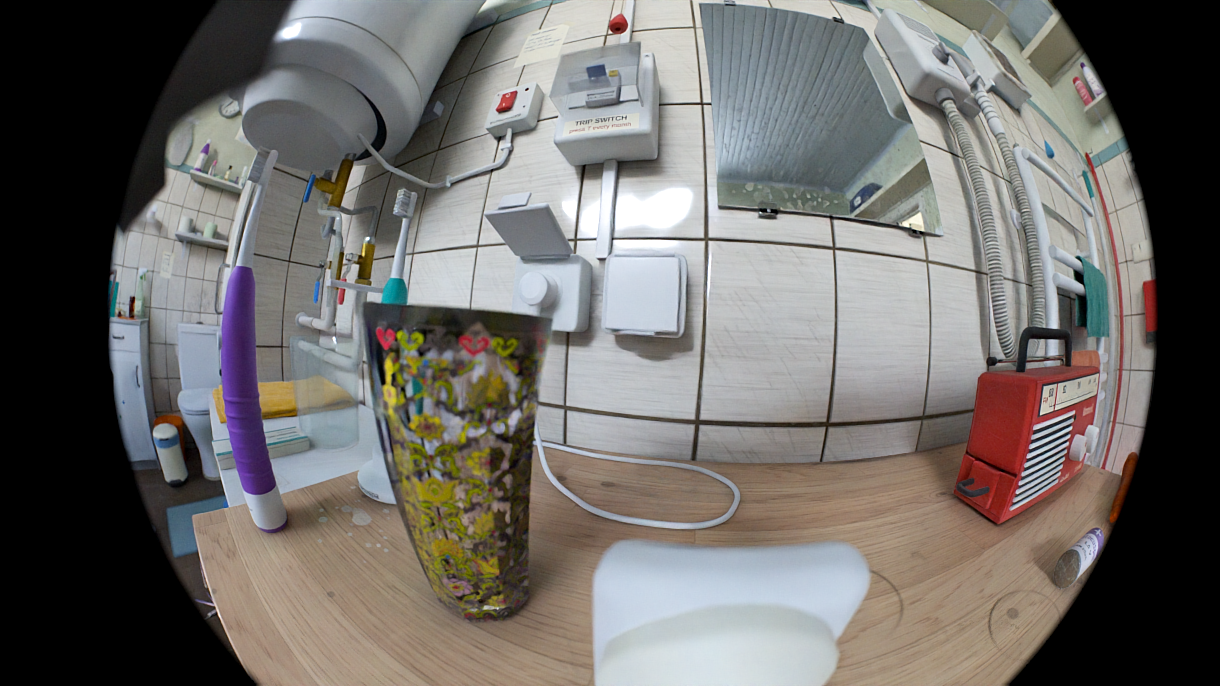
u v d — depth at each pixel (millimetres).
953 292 254
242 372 63
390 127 327
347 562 75
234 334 59
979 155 233
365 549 93
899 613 57
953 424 241
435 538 73
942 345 256
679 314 290
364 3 128
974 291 244
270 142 172
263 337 324
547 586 115
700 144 336
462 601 75
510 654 64
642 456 320
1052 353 133
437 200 417
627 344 339
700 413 318
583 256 356
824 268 300
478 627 75
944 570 66
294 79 122
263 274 318
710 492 236
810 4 308
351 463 231
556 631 84
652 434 326
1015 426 83
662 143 346
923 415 257
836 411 286
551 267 320
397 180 452
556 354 355
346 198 505
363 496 140
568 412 347
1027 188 157
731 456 308
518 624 83
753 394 308
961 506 114
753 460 302
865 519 154
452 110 437
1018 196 164
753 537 163
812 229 304
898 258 278
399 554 103
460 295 391
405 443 72
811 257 303
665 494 234
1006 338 182
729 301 319
